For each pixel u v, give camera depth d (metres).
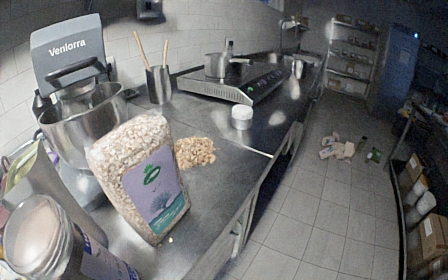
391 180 1.332
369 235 0.892
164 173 0.206
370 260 0.714
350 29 2.709
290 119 0.583
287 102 0.713
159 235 0.220
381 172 1.460
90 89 0.244
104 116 0.235
